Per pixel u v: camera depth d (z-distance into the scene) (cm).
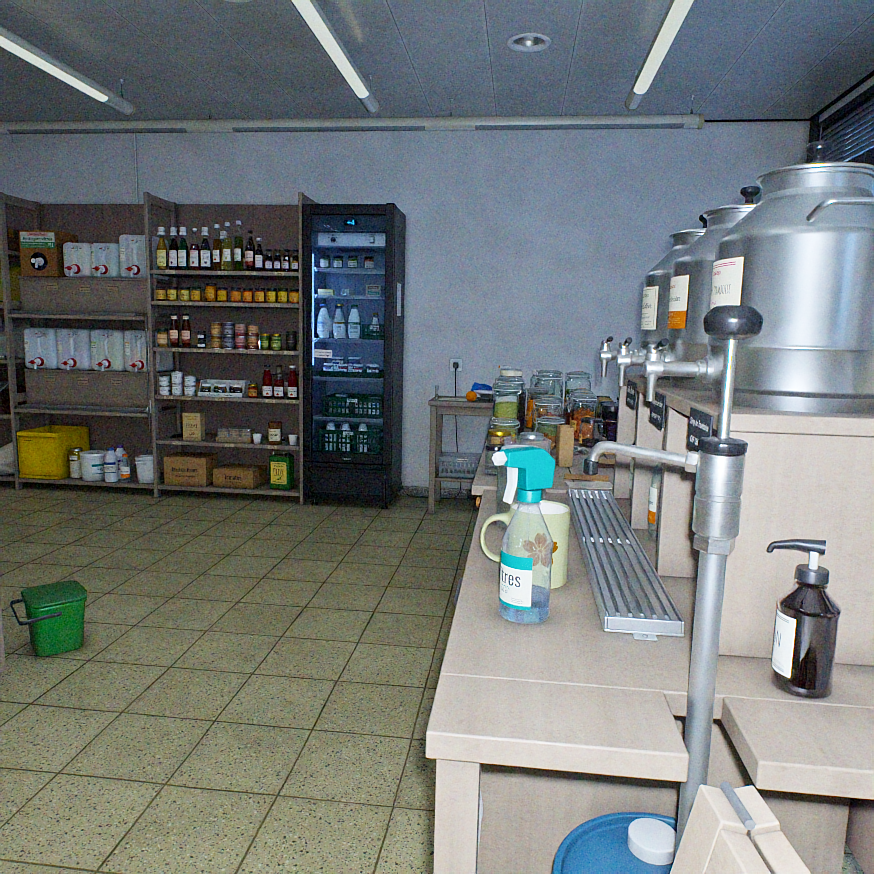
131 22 322.4
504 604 98.6
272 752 196.9
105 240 502.7
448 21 313.4
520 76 378.4
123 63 373.4
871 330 85.9
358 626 281.8
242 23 320.6
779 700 78.8
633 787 105.8
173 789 180.2
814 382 87.1
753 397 92.3
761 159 448.0
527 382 485.6
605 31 319.8
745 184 451.2
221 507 461.6
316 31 285.0
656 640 93.1
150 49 353.5
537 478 96.9
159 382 473.6
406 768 191.1
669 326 126.6
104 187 501.2
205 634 271.1
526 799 108.1
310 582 329.3
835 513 85.2
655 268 150.6
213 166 489.9
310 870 154.4
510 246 473.9
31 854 157.0
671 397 111.1
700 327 118.7
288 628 278.3
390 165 475.6
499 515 114.9
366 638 271.0
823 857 103.8
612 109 429.9
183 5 304.0
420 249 481.3
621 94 402.8
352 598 310.9
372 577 337.9
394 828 168.0
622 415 171.1
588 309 473.8
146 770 187.6
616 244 465.7
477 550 130.0
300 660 251.8
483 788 108.7
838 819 102.8
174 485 484.0
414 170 474.2
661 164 455.4
